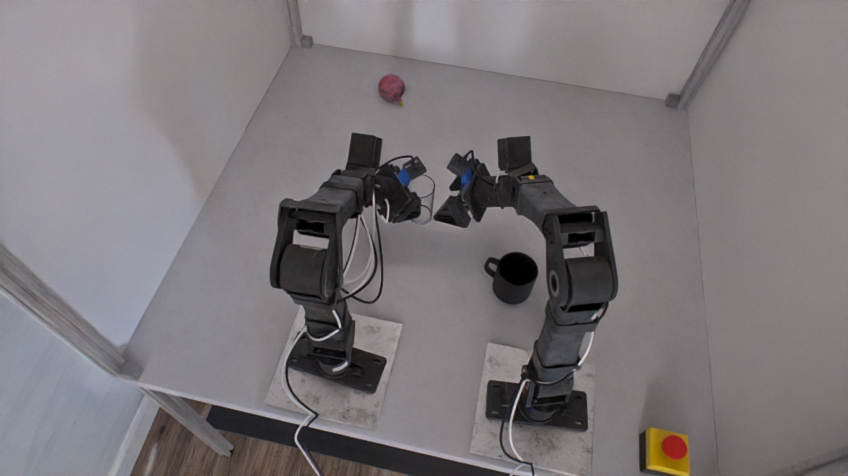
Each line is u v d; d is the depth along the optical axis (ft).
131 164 3.258
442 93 4.987
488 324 3.703
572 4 4.455
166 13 3.306
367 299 3.787
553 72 5.031
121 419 5.129
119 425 5.110
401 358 3.552
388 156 4.537
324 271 2.323
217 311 3.708
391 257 3.984
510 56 4.989
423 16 4.843
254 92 4.706
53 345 4.073
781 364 2.801
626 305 3.810
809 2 3.194
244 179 4.362
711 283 3.785
